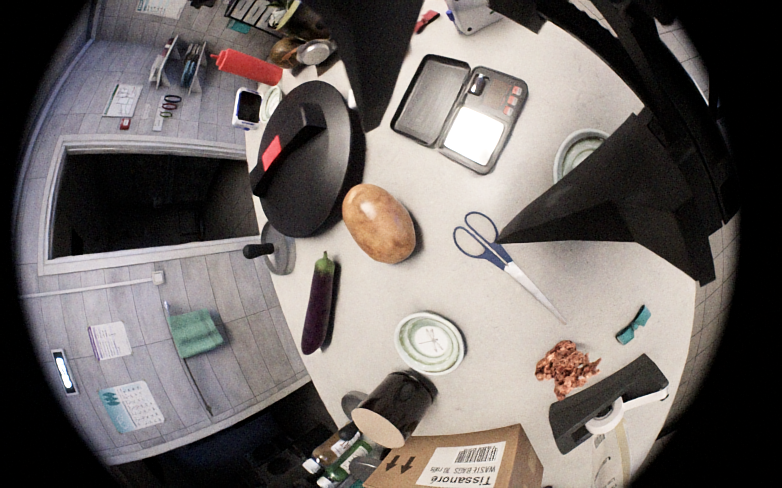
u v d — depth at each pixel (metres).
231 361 1.081
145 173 1.914
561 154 0.147
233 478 1.536
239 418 0.882
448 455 0.187
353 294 0.329
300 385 1.369
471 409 0.221
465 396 0.228
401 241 0.222
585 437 0.082
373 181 0.294
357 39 0.060
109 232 2.343
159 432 0.408
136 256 0.803
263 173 0.328
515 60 0.170
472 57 0.199
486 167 0.200
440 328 0.241
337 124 0.270
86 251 1.170
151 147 1.042
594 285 0.144
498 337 0.207
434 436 0.250
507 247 0.203
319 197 0.293
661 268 0.087
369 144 0.294
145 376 0.559
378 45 0.068
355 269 0.323
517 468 0.109
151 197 2.447
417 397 0.218
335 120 0.271
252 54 1.928
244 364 1.142
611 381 0.102
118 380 0.387
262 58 2.063
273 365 1.305
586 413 0.097
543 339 0.175
